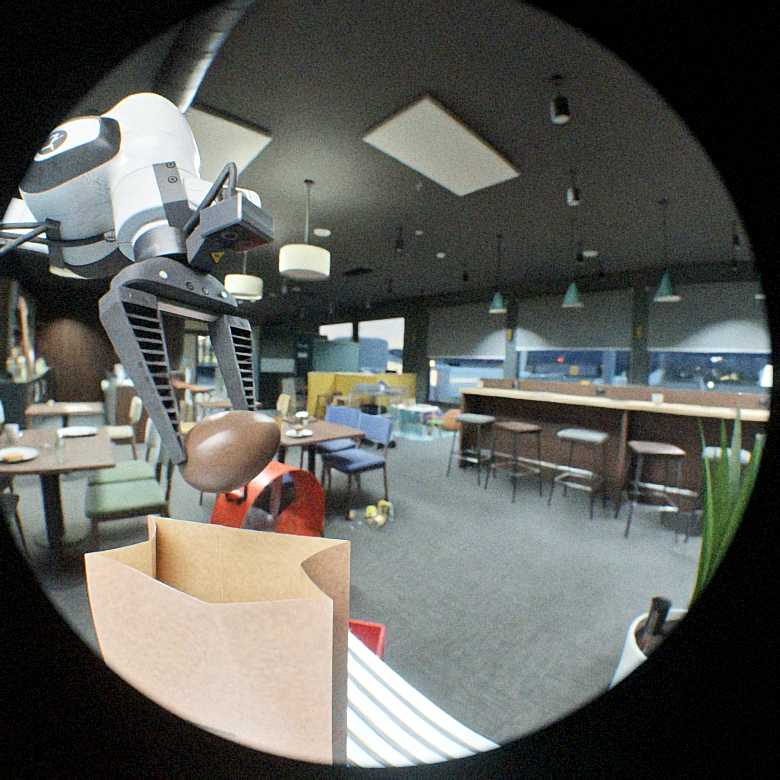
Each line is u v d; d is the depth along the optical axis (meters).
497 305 4.194
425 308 8.384
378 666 0.513
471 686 1.265
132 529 2.400
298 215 3.886
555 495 3.535
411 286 7.282
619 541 2.484
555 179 2.807
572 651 1.417
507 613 1.738
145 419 4.909
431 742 0.368
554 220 3.644
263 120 2.233
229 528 0.323
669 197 2.791
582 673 1.263
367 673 0.497
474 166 2.650
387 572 2.135
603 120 1.978
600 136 2.150
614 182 2.720
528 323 6.449
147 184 0.262
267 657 0.225
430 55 1.647
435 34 1.501
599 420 3.597
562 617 1.676
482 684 1.273
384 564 2.226
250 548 0.321
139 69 1.622
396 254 5.189
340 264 5.842
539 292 6.310
